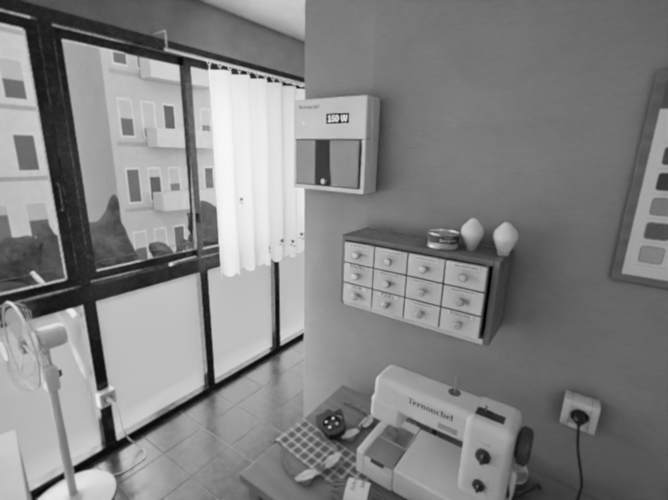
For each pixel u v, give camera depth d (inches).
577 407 38.95
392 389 39.29
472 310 38.10
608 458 39.94
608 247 36.27
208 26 84.13
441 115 42.92
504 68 38.35
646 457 37.90
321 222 56.18
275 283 117.12
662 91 31.54
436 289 39.93
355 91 48.62
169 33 77.24
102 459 79.18
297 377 109.63
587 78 34.64
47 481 71.77
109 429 80.68
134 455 80.42
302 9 85.03
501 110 39.27
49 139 63.92
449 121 42.54
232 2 82.04
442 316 40.15
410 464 39.45
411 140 45.57
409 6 42.58
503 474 33.39
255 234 102.60
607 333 37.73
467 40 39.82
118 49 71.50
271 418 92.60
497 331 44.11
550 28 35.50
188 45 81.03
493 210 41.70
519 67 37.58
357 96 44.91
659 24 31.21
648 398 36.81
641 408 37.32
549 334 40.89
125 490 72.17
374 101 45.54
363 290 45.39
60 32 63.76
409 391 38.35
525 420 44.28
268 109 98.58
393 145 47.05
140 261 82.12
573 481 42.49
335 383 61.13
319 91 51.80
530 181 39.02
